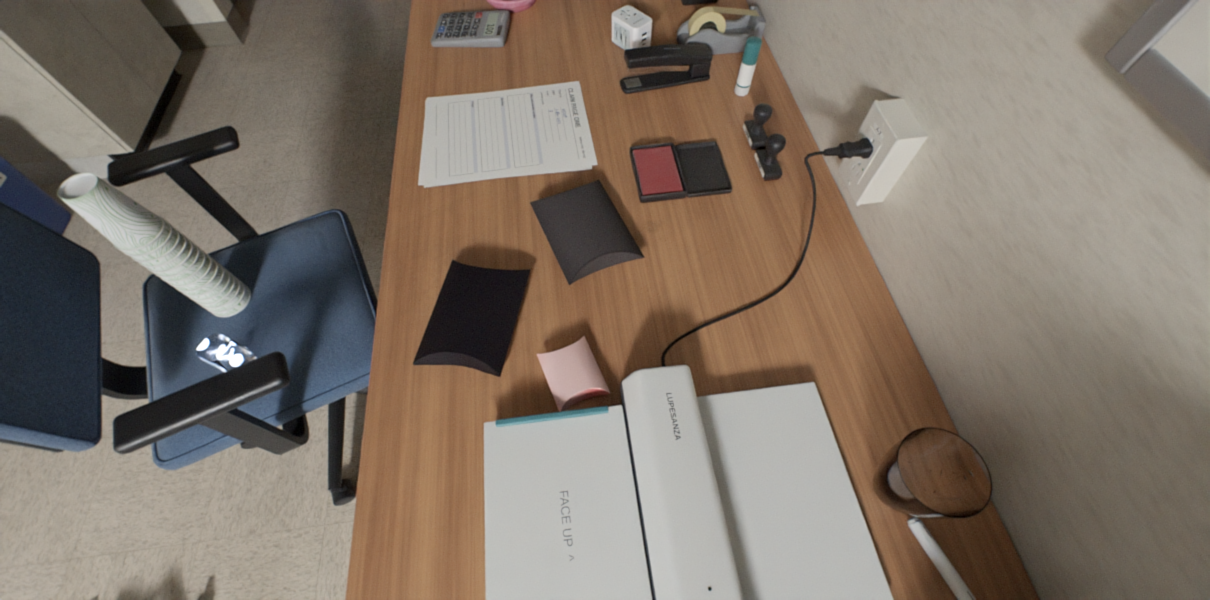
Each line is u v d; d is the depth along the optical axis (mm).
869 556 502
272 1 2420
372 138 1923
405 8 2364
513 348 646
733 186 776
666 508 488
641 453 529
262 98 2057
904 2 586
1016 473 509
